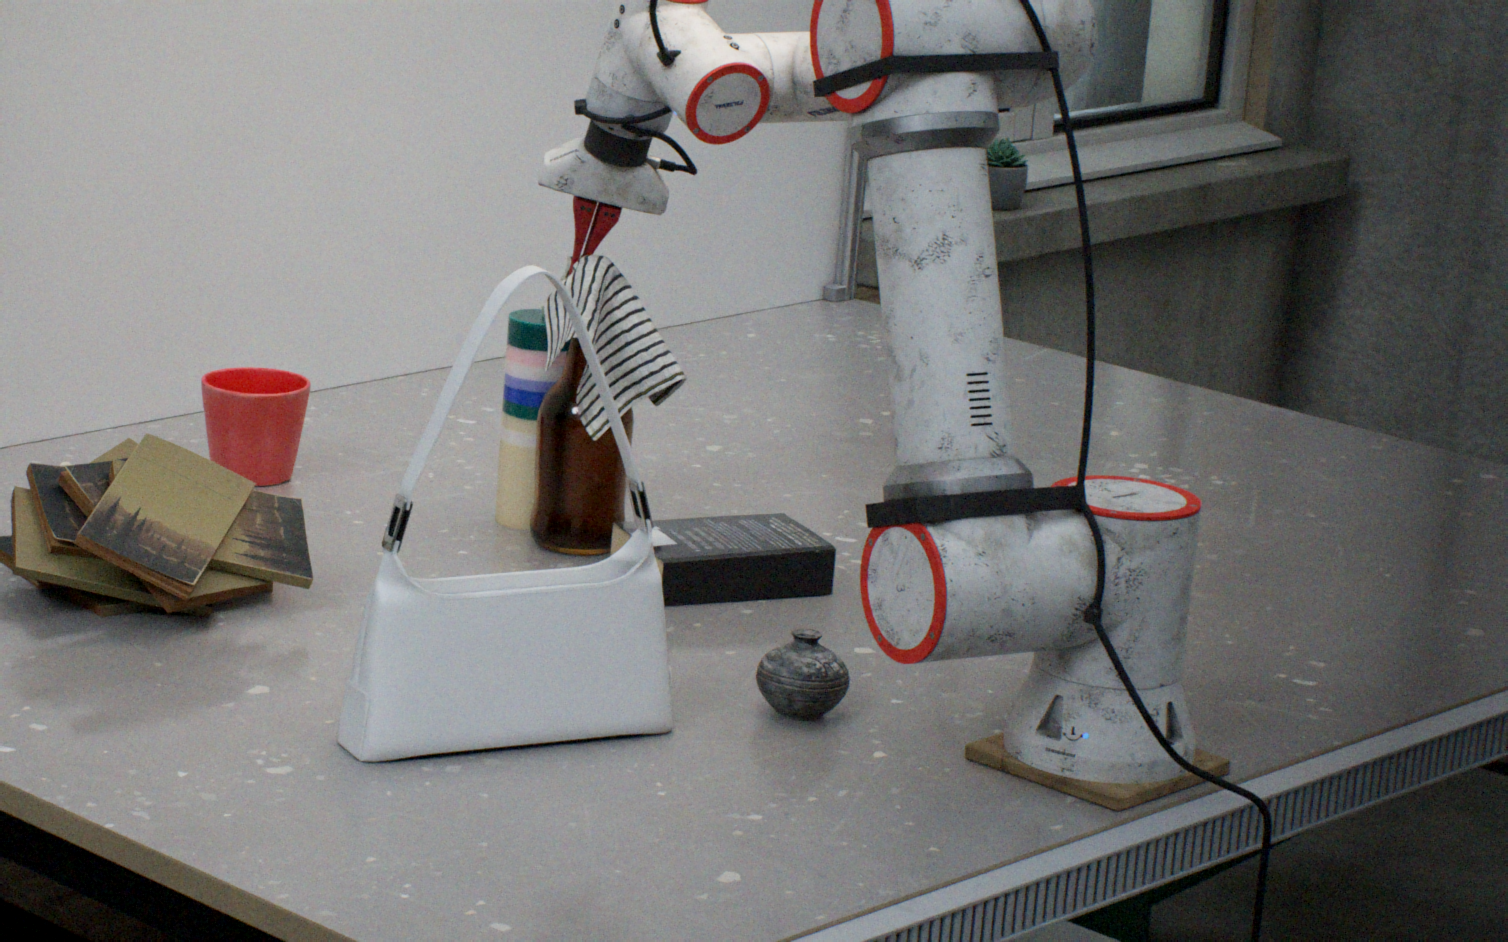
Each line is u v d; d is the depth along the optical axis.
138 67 3.880
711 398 4.217
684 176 4.490
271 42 3.997
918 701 3.261
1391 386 6.559
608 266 3.575
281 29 4.003
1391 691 3.357
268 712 3.144
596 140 3.534
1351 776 3.177
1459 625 3.556
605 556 3.619
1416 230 6.484
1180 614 3.056
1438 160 6.437
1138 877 2.987
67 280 3.877
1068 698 3.062
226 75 3.964
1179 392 4.359
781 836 2.935
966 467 2.980
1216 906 5.331
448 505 3.756
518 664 3.070
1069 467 4.020
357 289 4.162
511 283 3.012
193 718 3.120
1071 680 3.061
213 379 3.817
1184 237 6.398
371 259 4.167
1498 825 5.707
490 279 4.303
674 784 3.032
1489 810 5.768
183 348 4.006
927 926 2.805
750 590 3.505
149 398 3.989
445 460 3.913
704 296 4.563
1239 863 5.087
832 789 3.041
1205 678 3.364
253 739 3.079
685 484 3.875
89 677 3.203
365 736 3.038
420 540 3.636
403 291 4.212
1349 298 6.591
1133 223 6.045
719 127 3.399
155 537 3.319
